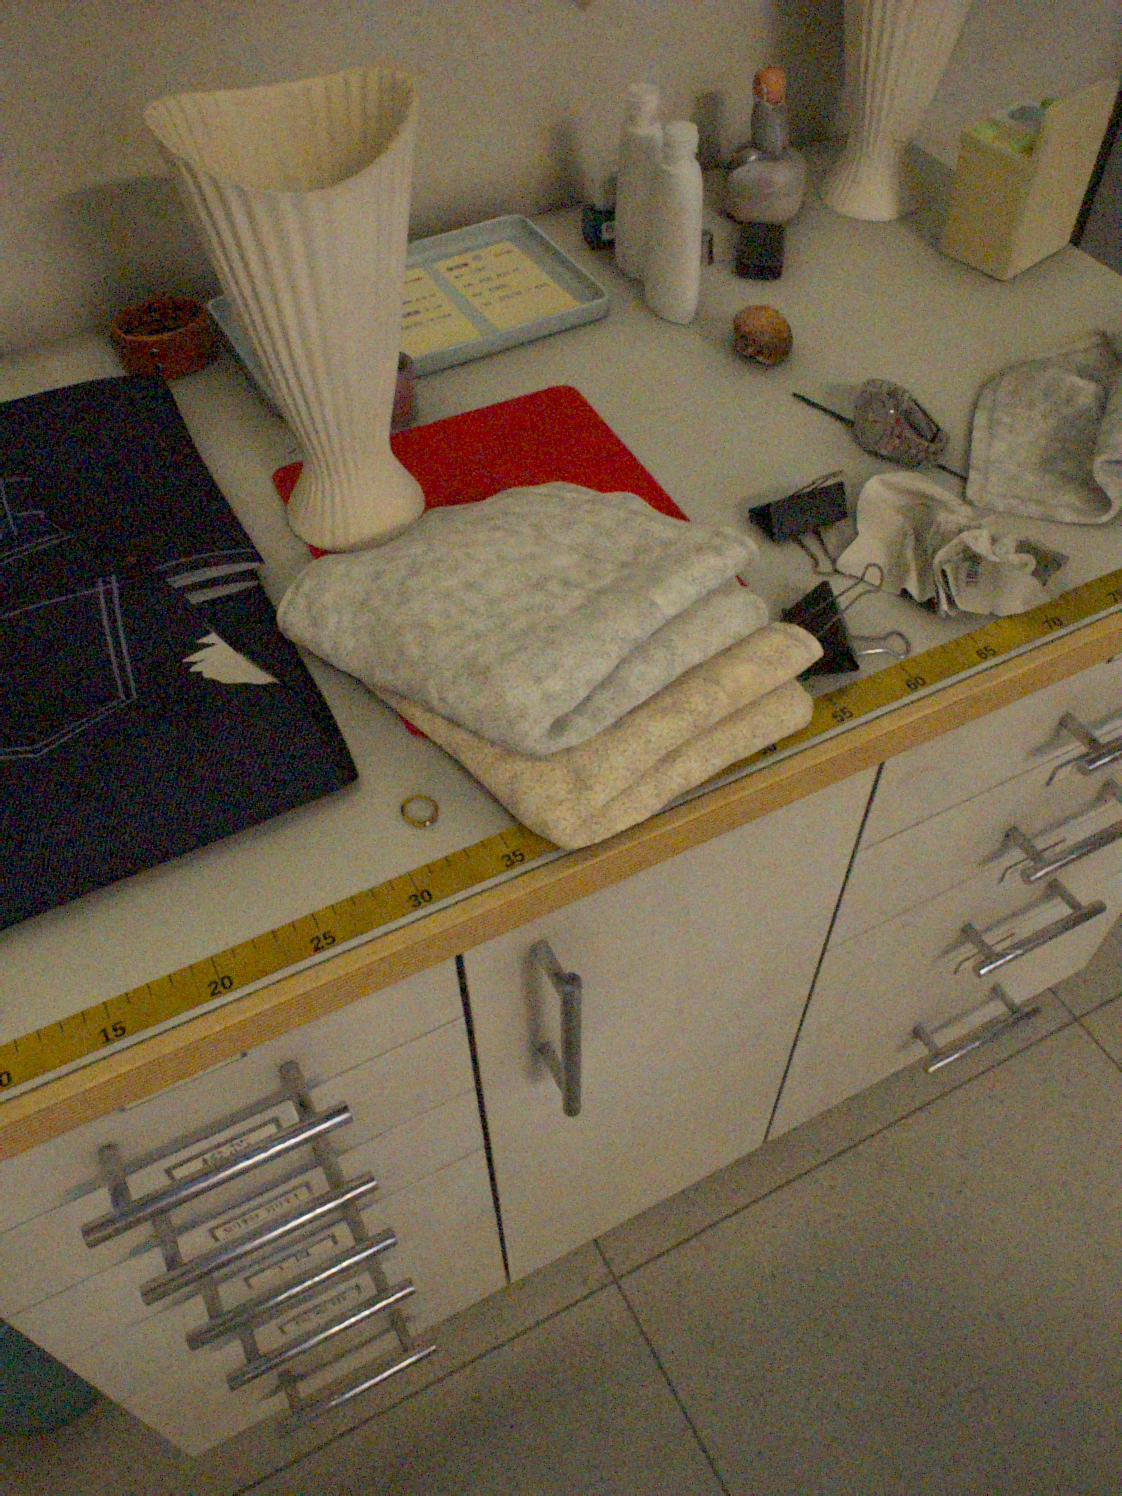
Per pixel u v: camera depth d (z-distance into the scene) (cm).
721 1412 111.7
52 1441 110.5
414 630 61.8
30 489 73.7
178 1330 81.4
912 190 100.8
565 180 100.9
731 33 98.8
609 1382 113.4
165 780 58.2
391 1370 97.3
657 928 73.6
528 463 79.8
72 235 85.5
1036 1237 121.6
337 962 56.3
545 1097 83.7
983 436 81.0
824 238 98.8
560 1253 111.7
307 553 74.5
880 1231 122.0
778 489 78.2
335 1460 109.4
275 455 80.8
